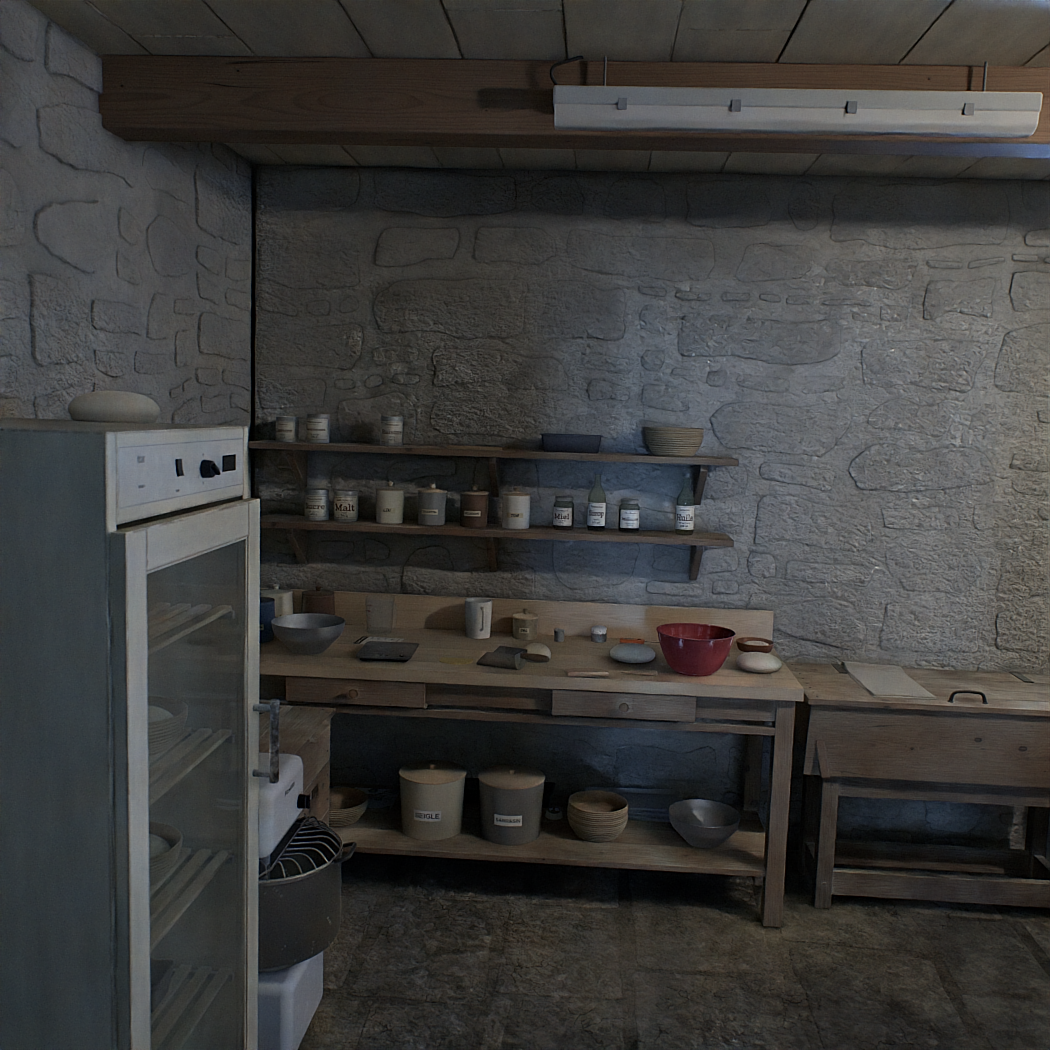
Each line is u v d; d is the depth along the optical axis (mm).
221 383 3901
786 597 4196
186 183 3484
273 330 4213
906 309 4040
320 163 4100
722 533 4152
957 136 2736
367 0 2434
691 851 3790
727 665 3820
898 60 2714
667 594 4227
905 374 4068
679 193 4055
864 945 3549
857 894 3804
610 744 4313
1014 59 2677
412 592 4300
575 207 4076
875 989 3276
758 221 4039
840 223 4016
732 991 3242
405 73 2817
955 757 3661
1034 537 4103
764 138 2780
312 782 3383
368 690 3629
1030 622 4145
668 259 4080
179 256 3446
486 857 3706
